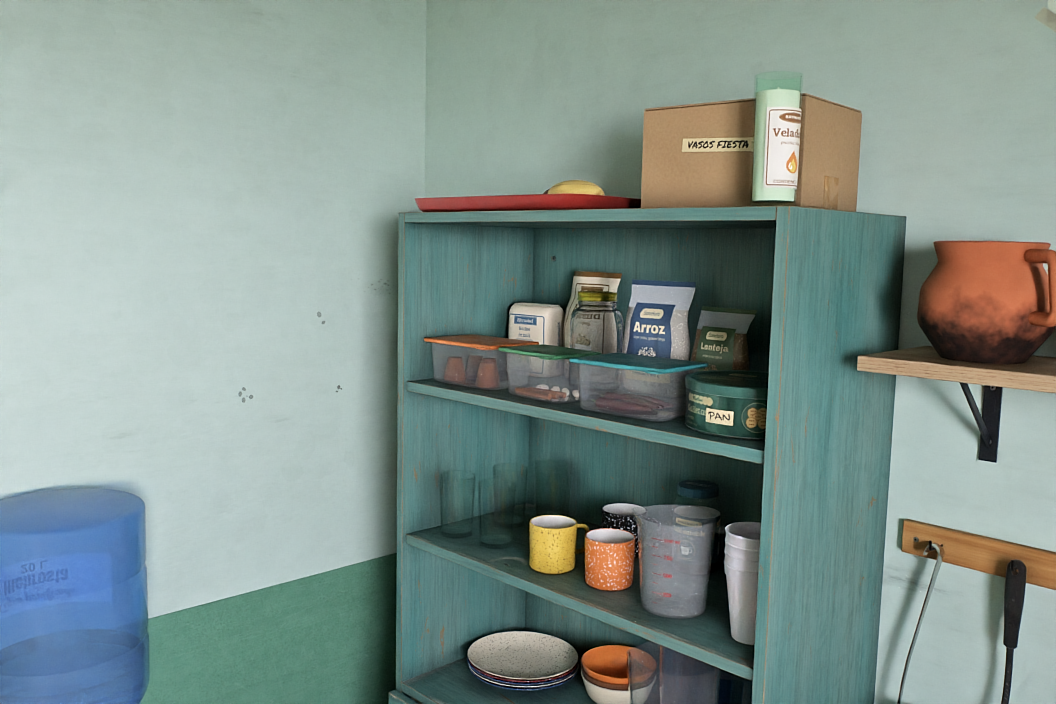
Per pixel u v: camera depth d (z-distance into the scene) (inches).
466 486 73.02
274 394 76.94
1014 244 43.85
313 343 79.11
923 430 54.05
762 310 60.87
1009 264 44.21
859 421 52.01
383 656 87.57
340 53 78.31
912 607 55.17
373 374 83.82
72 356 65.38
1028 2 48.66
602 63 69.71
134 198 67.38
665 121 53.75
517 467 76.85
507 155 77.71
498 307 73.64
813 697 51.22
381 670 87.55
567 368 69.79
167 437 70.81
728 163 51.24
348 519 83.37
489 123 79.06
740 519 63.08
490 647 73.81
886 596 56.29
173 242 69.73
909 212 53.86
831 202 51.41
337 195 79.41
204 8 69.71
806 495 48.44
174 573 72.23
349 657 84.78
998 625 51.70
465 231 70.48
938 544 52.44
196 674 74.24
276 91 74.50
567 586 59.11
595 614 55.74
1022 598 49.09
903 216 53.58
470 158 81.08
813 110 48.74
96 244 65.81
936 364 44.72
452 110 82.41
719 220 47.42
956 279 45.09
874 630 56.14
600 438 71.77
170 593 72.15
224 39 71.03
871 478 53.82
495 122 78.51
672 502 67.15
